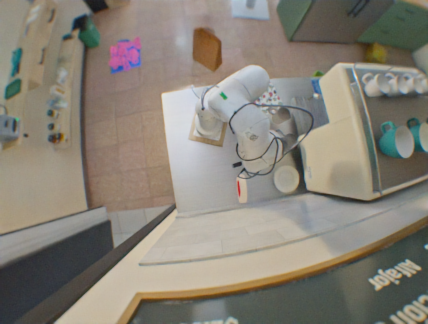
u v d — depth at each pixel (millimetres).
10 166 835
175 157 824
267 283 212
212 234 486
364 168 408
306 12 1334
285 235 385
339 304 145
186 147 827
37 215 1001
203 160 823
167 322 168
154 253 395
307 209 546
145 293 220
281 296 187
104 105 1762
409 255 169
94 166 1719
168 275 302
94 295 234
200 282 269
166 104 841
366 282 161
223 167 822
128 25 1834
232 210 750
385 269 167
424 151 340
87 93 1773
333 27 1497
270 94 836
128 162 1723
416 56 1778
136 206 1694
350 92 417
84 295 231
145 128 1745
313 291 180
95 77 1786
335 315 133
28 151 1001
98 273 294
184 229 573
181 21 1833
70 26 1444
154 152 1730
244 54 1802
